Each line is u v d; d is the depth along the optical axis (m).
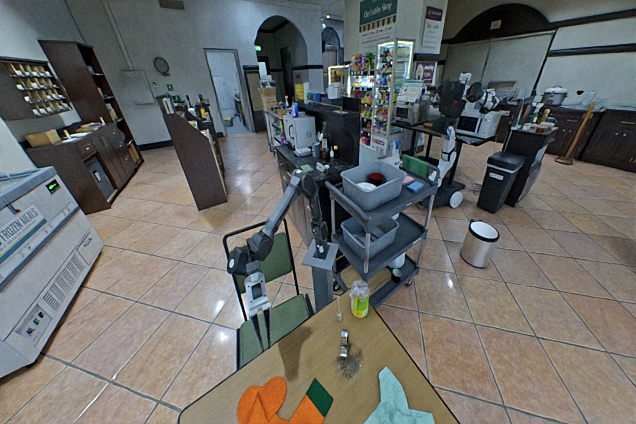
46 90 2.693
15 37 2.710
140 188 3.587
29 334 1.358
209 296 1.770
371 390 0.606
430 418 0.544
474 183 3.383
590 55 3.991
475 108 3.276
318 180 1.492
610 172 3.583
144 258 2.171
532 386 1.209
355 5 4.612
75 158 2.669
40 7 3.334
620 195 2.945
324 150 1.854
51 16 3.545
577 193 3.025
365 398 0.592
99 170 3.063
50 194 1.781
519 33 4.856
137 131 5.333
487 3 5.157
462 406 1.146
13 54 2.613
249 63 6.279
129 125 5.208
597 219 2.501
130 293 1.818
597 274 1.844
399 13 3.708
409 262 1.790
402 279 1.645
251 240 0.700
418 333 1.472
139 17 4.701
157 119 5.481
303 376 0.639
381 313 1.602
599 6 3.776
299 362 0.670
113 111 4.091
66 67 3.311
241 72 6.264
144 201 3.197
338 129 1.804
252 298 0.627
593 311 1.568
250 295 0.630
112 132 3.647
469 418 1.106
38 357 1.413
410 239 1.499
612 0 3.648
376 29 4.244
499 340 1.419
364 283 0.787
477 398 1.174
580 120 3.920
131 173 4.075
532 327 1.484
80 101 3.513
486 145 5.049
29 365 1.363
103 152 3.210
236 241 2.354
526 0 4.560
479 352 1.362
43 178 1.751
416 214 2.701
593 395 1.169
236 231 0.977
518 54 4.870
